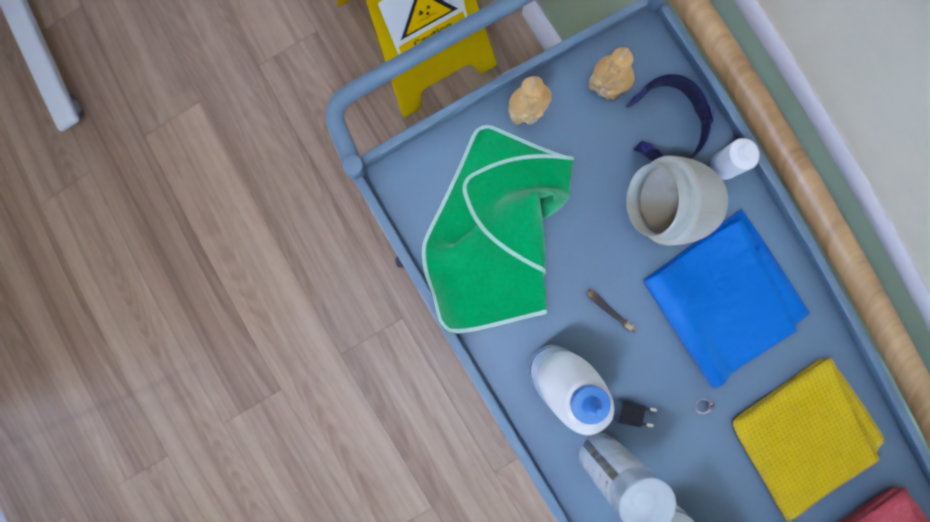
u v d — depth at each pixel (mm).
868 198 869
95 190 1769
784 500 815
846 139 856
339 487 1721
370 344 1749
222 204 1770
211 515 1711
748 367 840
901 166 779
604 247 849
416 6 1456
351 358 1746
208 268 1758
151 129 1783
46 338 1738
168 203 1769
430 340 1752
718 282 841
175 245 1761
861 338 824
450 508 1721
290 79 1796
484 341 839
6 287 1747
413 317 1755
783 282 842
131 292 1751
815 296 847
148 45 1800
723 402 836
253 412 1732
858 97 788
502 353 838
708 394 837
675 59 867
